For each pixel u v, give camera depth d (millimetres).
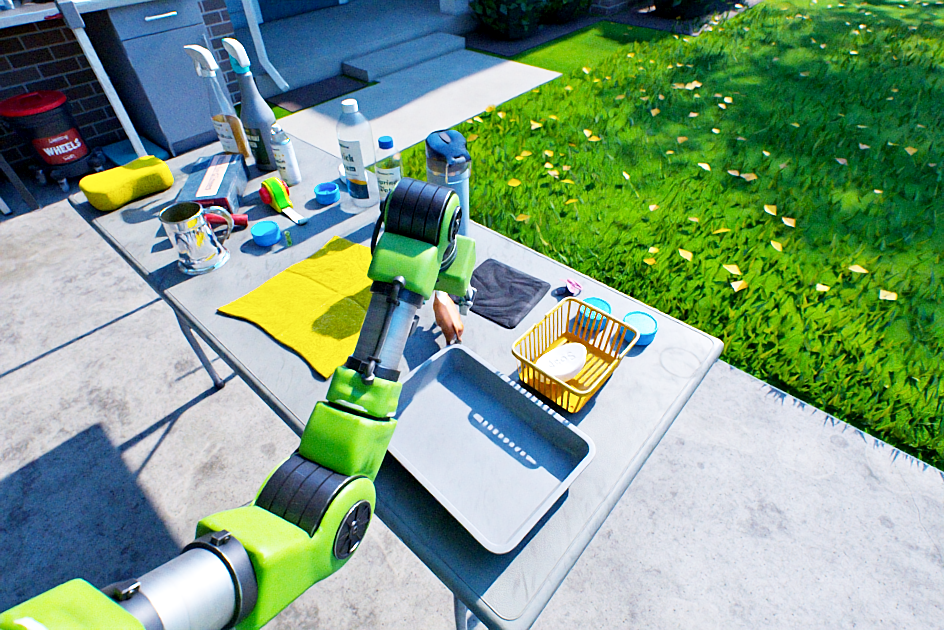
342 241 1076
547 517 631
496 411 747
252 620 352
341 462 435
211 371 1668
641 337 827
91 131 3112
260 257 1048
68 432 1616
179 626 297
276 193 1154
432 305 927
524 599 563
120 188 1187
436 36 4569
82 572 1299
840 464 1477
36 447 1578
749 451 1514
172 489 1464
